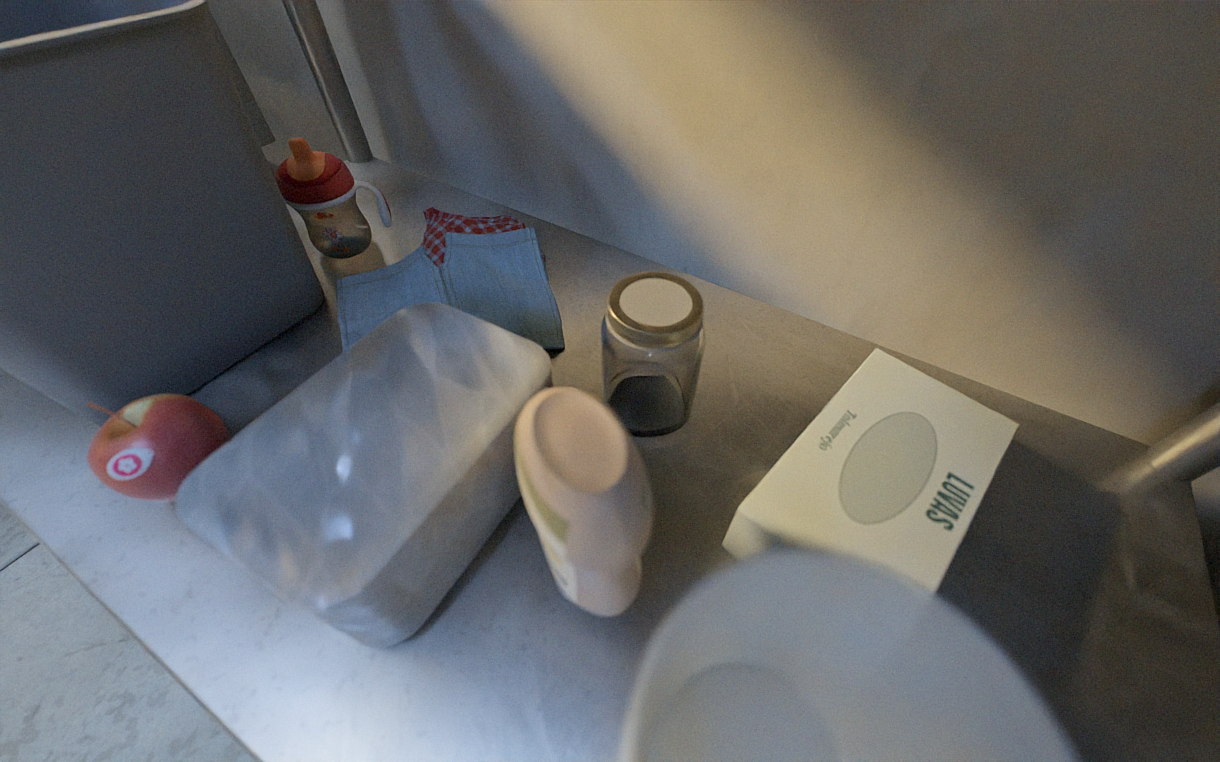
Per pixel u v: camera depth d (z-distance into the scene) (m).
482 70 0.605
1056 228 0.415
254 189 0.424
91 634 0.521
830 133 0.455
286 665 0.319
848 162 0.464
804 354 0.517
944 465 0.357
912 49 0.387
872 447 0.365
